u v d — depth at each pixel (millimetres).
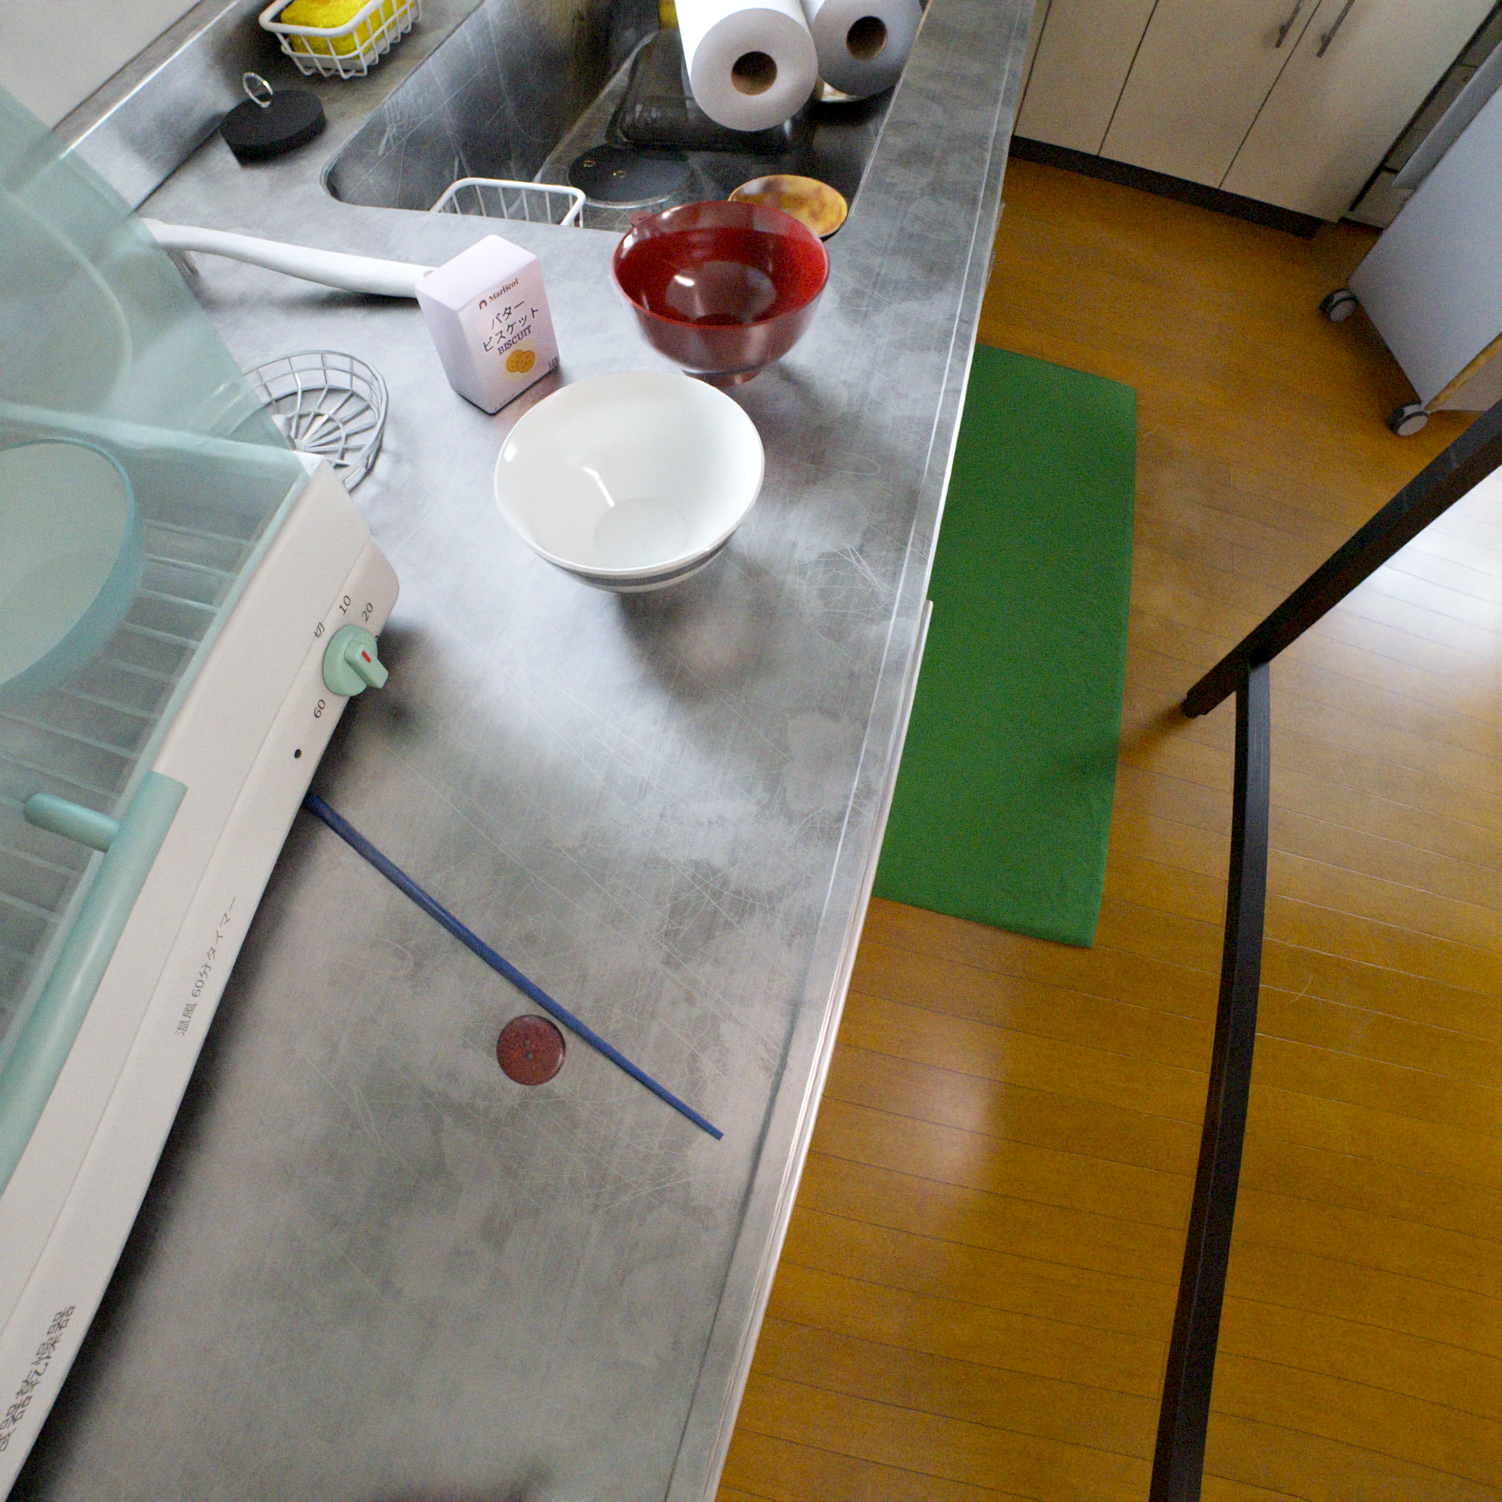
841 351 450
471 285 365
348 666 322
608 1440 258
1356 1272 996
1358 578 900
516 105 726
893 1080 1099
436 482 409
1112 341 1650
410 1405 260
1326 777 1279
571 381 437
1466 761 1298
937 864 1208
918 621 384
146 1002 253
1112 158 1790
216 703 260
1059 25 1557
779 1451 918
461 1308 273
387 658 371
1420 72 1446
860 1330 976
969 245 494
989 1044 1118
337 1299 272
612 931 328
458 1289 276
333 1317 269
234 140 522
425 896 325
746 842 343
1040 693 1315
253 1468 249
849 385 439
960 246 493
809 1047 310
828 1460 915
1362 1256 1004
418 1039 310
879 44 746
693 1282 280
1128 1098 1090
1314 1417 930
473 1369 265
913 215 504
